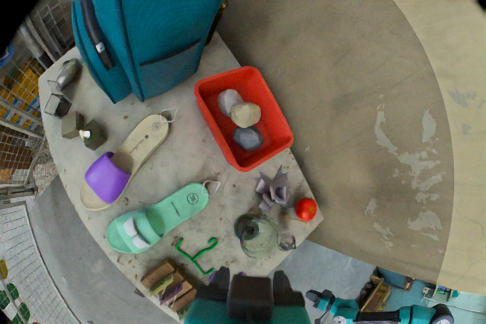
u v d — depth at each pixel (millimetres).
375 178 350
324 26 219
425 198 253
